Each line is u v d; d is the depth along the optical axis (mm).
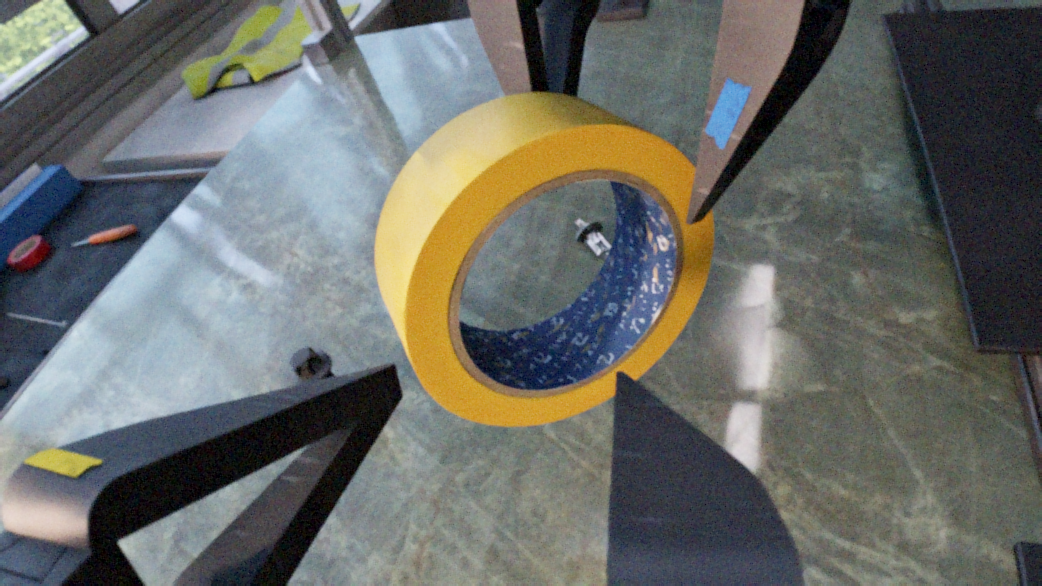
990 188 344
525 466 341
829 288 370
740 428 323
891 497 278
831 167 443
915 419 300
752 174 459
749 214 431
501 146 152
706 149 160
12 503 77
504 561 306
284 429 109
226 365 463
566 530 310
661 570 57
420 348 168
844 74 520
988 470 273
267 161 684
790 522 283
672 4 698
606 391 214
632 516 65
